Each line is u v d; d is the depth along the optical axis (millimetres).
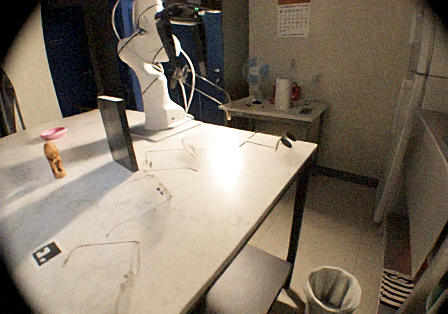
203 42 525
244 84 2222
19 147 858
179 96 2292
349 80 1775
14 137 996
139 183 579
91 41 3550
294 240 979
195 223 438
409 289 863
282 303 1081
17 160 733
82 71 3382
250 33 2077
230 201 501
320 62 1845
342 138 1994
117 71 3501
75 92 3408
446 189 474
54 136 916
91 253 366
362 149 1931
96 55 3685
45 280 307
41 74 1475
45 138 906
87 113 1365
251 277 982
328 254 1351
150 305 287
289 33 1883
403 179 1244
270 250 1400
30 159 737
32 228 415
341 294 978
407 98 1259
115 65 3472
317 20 1721
